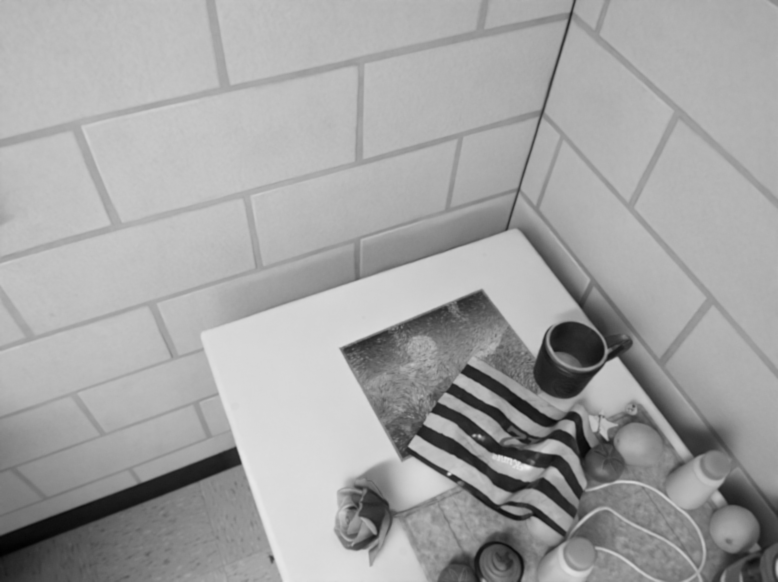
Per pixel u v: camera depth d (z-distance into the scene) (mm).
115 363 1249
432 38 981
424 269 1183
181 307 1208
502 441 982
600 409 1029
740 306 928
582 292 1291
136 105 854
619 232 1129
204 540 1689
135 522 1706
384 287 1153
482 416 992
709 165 900
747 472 1019
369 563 856
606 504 932
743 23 777
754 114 806
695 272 991
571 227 1257
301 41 887
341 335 1086
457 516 911
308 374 1038
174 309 1204
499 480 942
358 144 1084
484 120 1174
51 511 1587
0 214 886
